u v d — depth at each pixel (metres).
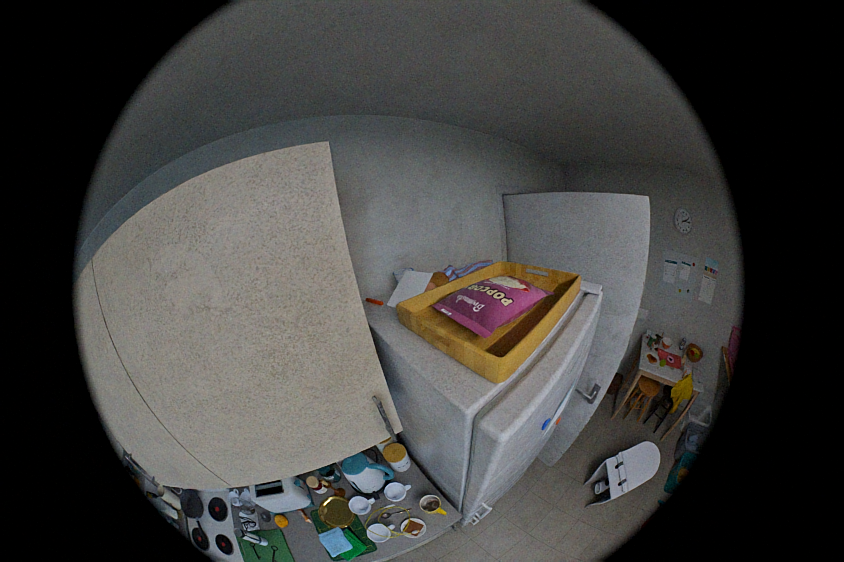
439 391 0.283
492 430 0.201
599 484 0.517
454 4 0.098
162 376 0.162
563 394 0.361
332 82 0.329
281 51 0.153
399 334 0.448
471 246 0.943
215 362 0.236
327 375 0.356
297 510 0.440
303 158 0.259
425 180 0.746
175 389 0.180
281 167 0.246
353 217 0.640
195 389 0.209
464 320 0.401
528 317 0.393
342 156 0.570
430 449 0.460
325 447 0.380
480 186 0.905
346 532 0.377
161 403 0.150
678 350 0.624
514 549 0.401
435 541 0.652
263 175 0.234
